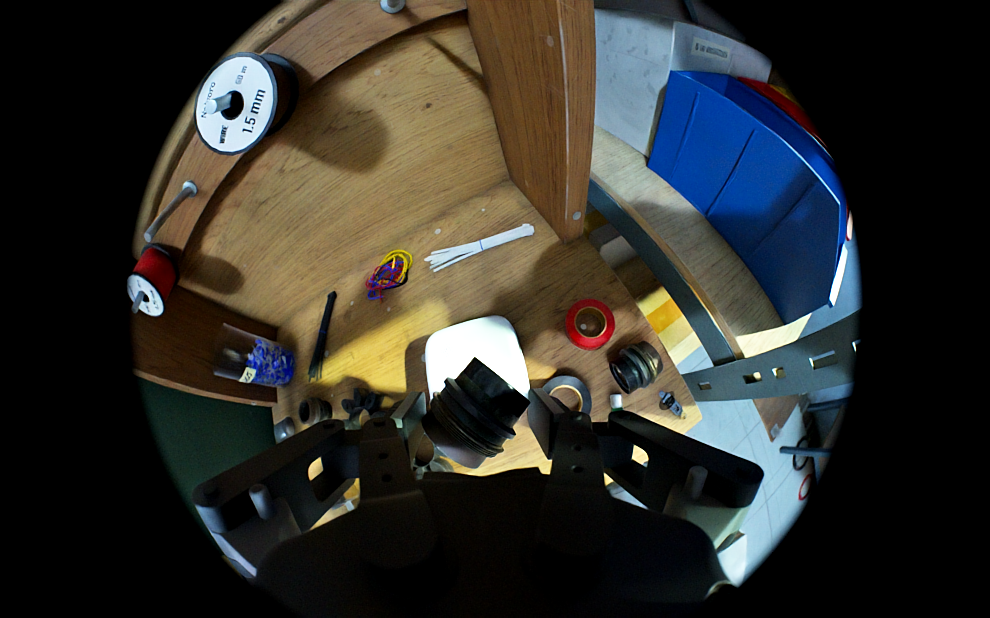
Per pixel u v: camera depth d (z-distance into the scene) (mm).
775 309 130
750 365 121
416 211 362
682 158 171
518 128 232
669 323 418
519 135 242
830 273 58
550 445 84
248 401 275
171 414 118
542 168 241
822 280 68
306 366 345
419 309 325
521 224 338
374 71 163
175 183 86
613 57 164
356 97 179
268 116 96
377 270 360
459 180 347
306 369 342
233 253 229
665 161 195
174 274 138
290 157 192
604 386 231
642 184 218
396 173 290
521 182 335
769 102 81
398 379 292
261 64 60
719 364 166
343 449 60
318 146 203
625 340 243
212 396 205
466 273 328
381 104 201
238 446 230
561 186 224
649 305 444
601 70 194
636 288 565
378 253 395
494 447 94
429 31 146
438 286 332
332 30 93
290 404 325
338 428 63
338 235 325
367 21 103
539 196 298
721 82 118
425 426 97
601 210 267
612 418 73
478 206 375
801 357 68
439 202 367
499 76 187
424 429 96
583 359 248
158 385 109
